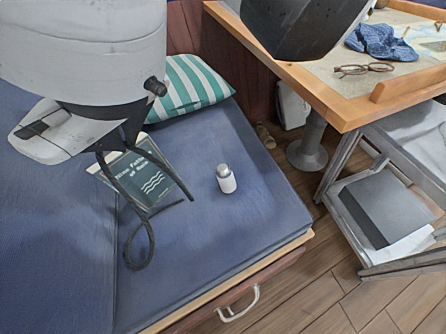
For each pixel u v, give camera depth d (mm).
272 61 377
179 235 387
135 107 142
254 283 471
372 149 1176
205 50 859
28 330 192
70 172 320
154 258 358
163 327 364
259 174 498
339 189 857
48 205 264
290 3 84
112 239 347
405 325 663
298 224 421
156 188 407
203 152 540
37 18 62
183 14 730
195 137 586
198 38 812
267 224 414
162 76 126
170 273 344
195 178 475
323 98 286
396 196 731
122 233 382
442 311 694
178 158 523
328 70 353
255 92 1171
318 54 115
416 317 679
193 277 343
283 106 1224
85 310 250
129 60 90
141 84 109
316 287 726
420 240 719
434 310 695
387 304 705
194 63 669
